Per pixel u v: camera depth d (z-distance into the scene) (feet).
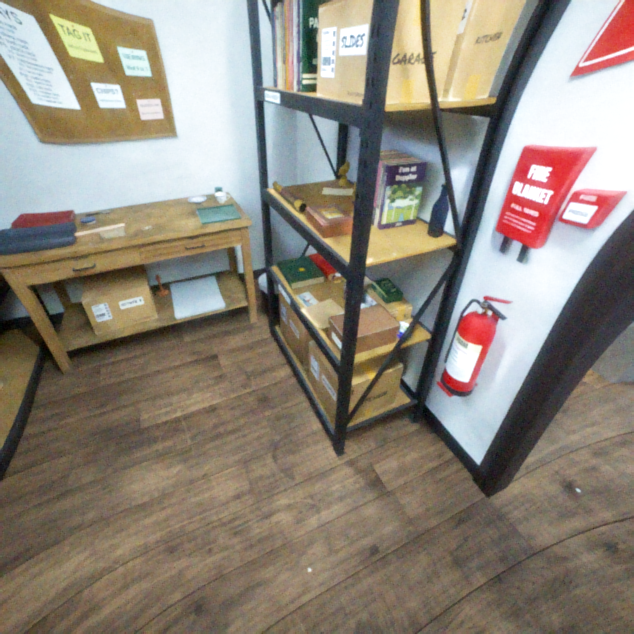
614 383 7.594
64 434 6.558
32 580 4.930
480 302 4.519
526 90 3.761
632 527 5.504
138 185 8.373
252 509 5.465
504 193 4.180
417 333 5.788
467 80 3.638
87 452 6.253
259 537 5.139
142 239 6.893
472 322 4.514
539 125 3.696
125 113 7.442
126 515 5.387
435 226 5.169
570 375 4.007
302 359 7.382
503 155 4.083
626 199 3.273
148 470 5.981
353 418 6.304
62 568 4.953
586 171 3.437
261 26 7.736
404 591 4.618
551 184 3.569
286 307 7.638
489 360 4.994
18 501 5.674
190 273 10.141
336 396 5.986
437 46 3.368
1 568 5.094
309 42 4.290
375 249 4.571
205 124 8.284
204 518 5.354
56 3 6.572
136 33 6.945
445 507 5.465
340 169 6.771
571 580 4.917
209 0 7.216
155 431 6.614
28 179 7.491
